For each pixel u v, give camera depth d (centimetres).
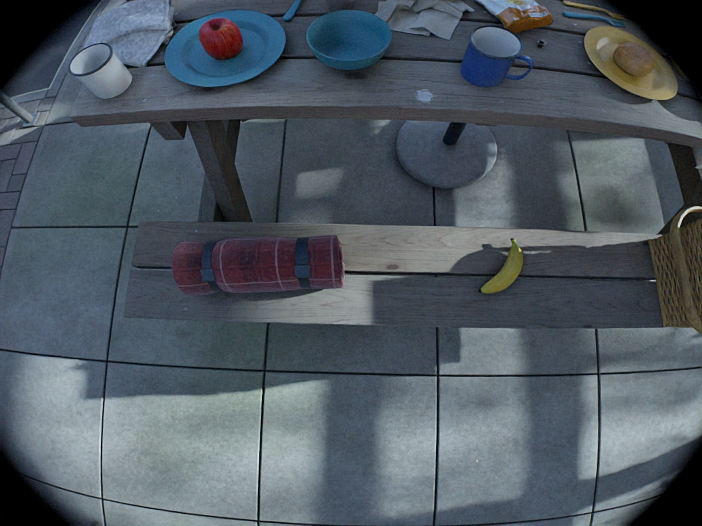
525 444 113.8
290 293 81.1
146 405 118.0
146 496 110.6
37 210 135.5
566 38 61.8
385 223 132.0
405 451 114.1
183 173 137.8
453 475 111.9
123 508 109.4
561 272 81.5
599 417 115.6
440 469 112.5
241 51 60.7
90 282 128.2
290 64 60.2
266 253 68.9
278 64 60.2
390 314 79.8
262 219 132.9
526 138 139.8
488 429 115.2
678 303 73.3
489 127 141.0
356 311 80.0
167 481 112.0
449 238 83.7
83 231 132.9
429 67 59.7
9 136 145.1
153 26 57.9
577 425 114.8
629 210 132.4
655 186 134.9
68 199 136.2
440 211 132.9
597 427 114.4
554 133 140.3
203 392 119.1
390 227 84.4
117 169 138.8
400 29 61.7
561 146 138.9
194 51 61.0
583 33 62.6
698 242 66.3
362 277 81.8
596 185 134.9
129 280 82.2
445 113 59.0
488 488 110.6
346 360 121.1
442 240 83.6
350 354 121.5
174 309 80.6
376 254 83.0
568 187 134.7
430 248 83.2
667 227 102.8
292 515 109.5
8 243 132.3
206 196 91.3
